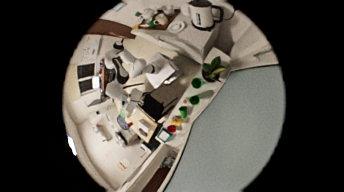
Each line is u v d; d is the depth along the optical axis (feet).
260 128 0.190
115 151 5.403
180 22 1.012
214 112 1.156
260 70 0.308
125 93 1.333
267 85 0.206
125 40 4.975
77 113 2.933
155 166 2.110
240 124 0.422
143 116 3.052
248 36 0.359
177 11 0.860
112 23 1.424
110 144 5.628
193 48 1.577
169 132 2.898
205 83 1.807
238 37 0.873
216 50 1.358
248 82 0.525
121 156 5.415
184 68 3.965
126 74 1.190
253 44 0.274
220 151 0.442
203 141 0.849
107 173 2.299
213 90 1.771
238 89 0.722
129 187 0.806
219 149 0.473
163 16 0.859
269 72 0.169
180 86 4.435
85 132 3.583
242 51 0.605
